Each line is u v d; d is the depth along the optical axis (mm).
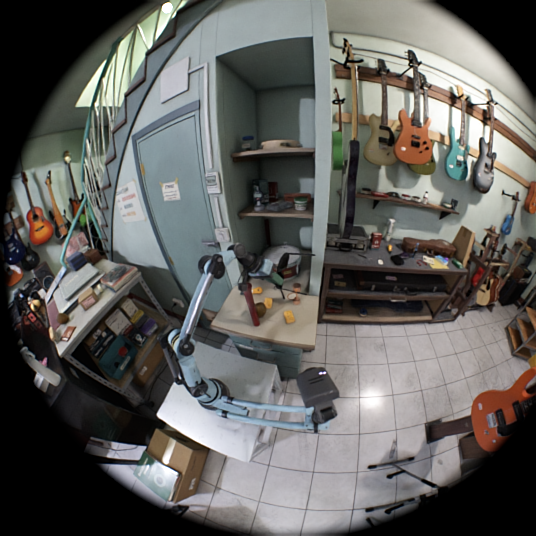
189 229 829
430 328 1315
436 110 757
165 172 662
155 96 430
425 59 494
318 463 487
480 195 985
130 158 633
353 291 1342
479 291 1292
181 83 394
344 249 1285
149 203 783
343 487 298
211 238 831
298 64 474
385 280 1295
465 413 433
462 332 1130
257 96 782
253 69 498
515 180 669
